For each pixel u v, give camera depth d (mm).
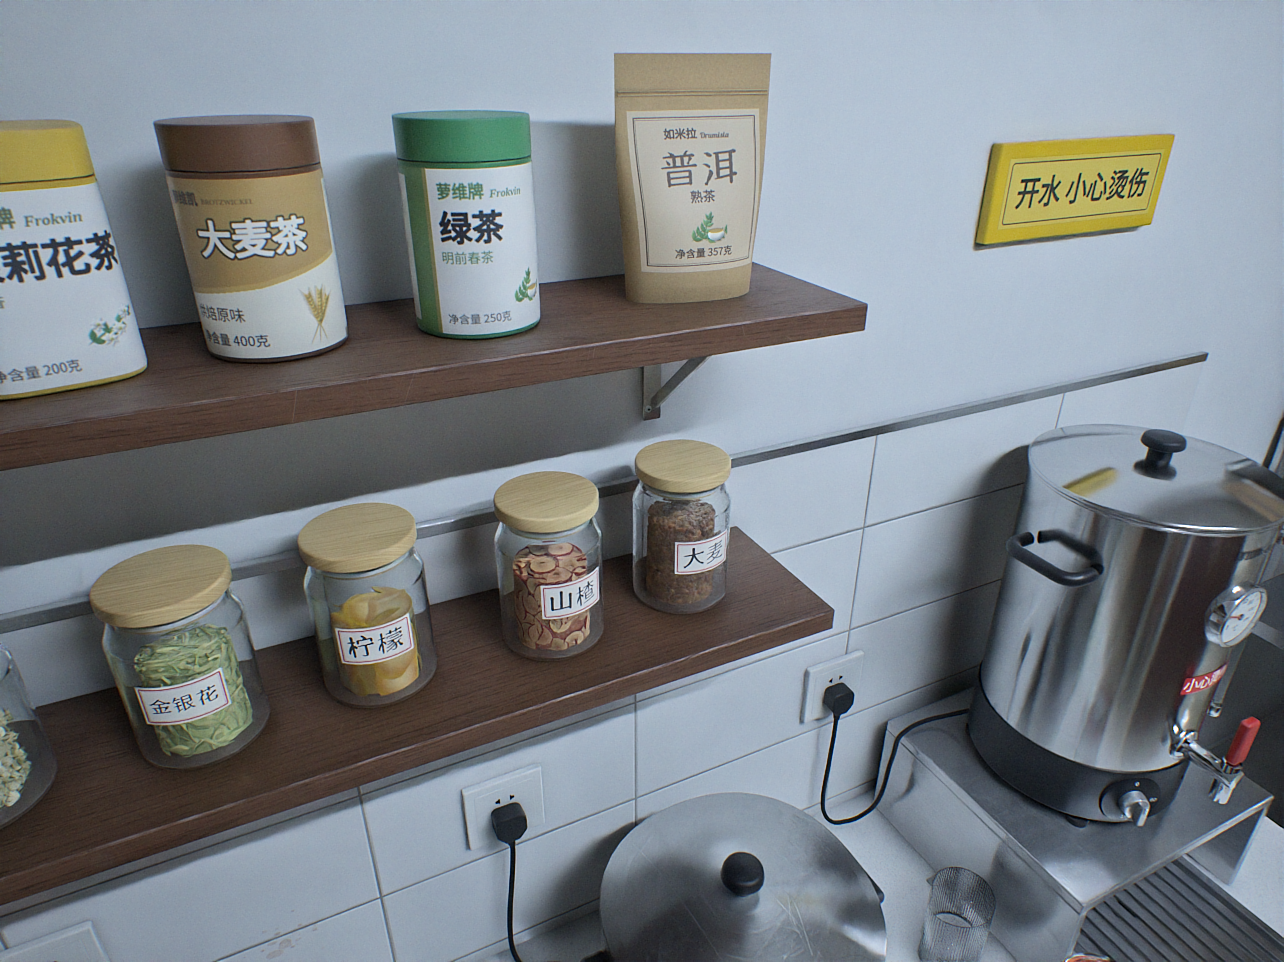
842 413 907
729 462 719
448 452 720
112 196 541
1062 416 1069
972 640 1190
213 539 661
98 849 529
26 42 492
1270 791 1651
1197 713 913
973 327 942
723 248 625
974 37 784
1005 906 999
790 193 765
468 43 596
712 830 890
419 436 702
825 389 882
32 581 614
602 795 976
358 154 594
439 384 511
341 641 611
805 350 848
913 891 1084
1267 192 1081
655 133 592
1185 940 996
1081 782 954
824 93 739
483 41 600
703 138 603
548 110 640
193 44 527
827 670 1054
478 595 776
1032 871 947
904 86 772
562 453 771
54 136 425
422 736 616
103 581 555
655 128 592
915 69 770
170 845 551
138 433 447
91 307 460
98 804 559
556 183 666
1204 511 807
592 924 1042
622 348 557
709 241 618
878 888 886
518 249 543
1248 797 1020
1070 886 911
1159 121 939
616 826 1010
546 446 760
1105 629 872
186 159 457
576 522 642
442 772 853
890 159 799
